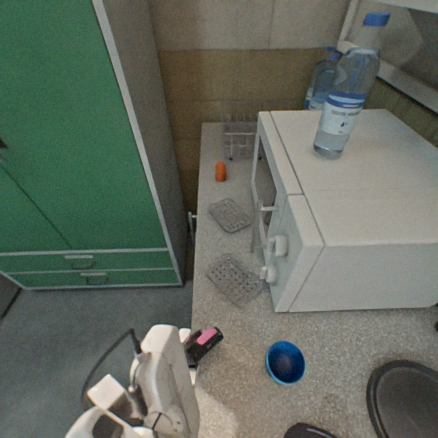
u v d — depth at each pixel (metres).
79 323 1.392
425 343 0.486
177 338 0.317
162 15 0.884
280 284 0.460
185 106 1.135
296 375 0.423
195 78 1.045
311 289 0.432
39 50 0.556
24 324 1.393
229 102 1.039
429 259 0.364
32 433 1.075
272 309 0.536
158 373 0.268
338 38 0.954
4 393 1.175
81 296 1.507
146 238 1.106
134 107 0.666
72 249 1.155
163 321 1.398
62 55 0.563
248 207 0.763
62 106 0.649
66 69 0.584
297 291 0.438
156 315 1.422
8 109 0.653
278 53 0.984
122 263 1.264
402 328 0.506
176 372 0.309
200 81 1.055
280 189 0.441
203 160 0.949
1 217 0.970
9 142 0.725
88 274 1.337
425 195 0.394
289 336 0.497
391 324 0.511
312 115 0.608
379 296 0.468
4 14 0.512
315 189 0.406
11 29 0.529
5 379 1.213
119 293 1.520
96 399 0.303
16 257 1.191
